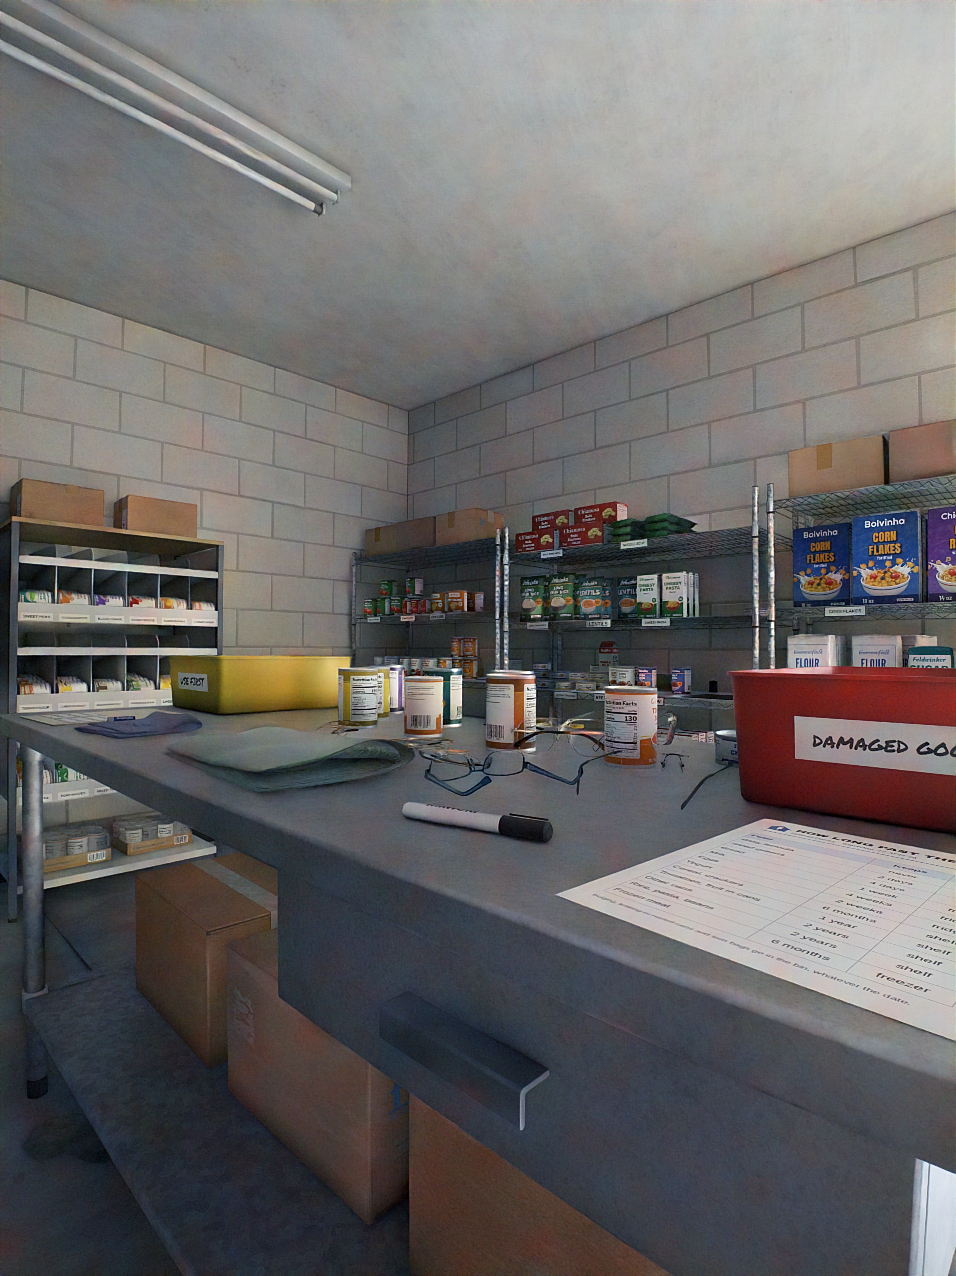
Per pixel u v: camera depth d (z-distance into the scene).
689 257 2.606
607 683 2.948
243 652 3.543
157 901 1.353
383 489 4.235
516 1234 0.658
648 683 2.651
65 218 2.349
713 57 1.686
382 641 4.223
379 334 3.292
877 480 2.109
